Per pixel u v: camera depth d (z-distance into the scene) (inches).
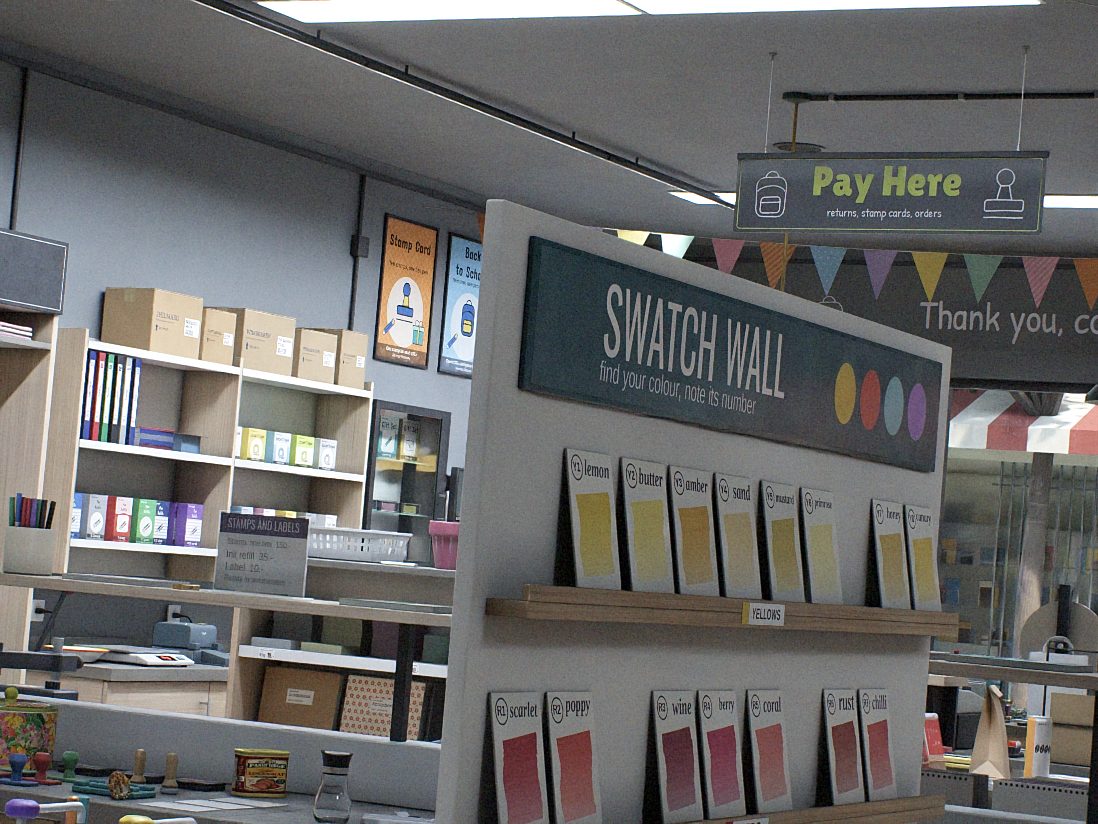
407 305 457.22
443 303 468.20
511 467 75.67
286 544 204.22
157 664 368.93
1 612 352.26
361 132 418.48
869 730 100.69
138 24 344.60
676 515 84.68
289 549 204.04
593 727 80.39
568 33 327.36
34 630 372.96
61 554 361.59
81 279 378.55
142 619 394.99
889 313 506.70
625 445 82.05
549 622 78.15
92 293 380.90
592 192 464.17
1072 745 316.37
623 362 81.18
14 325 347.43
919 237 488.05
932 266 420.95
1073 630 407.76
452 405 472.92
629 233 442.66
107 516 375.00
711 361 86.87
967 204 314.99
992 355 496.73
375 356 448.35
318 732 200.77
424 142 423.36
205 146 403.49
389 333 452.43
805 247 515.72
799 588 93.03
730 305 88.00
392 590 290.60
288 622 292.05
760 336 90.30
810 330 94.17
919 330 503.67
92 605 384.26
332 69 365.37
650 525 82.83
